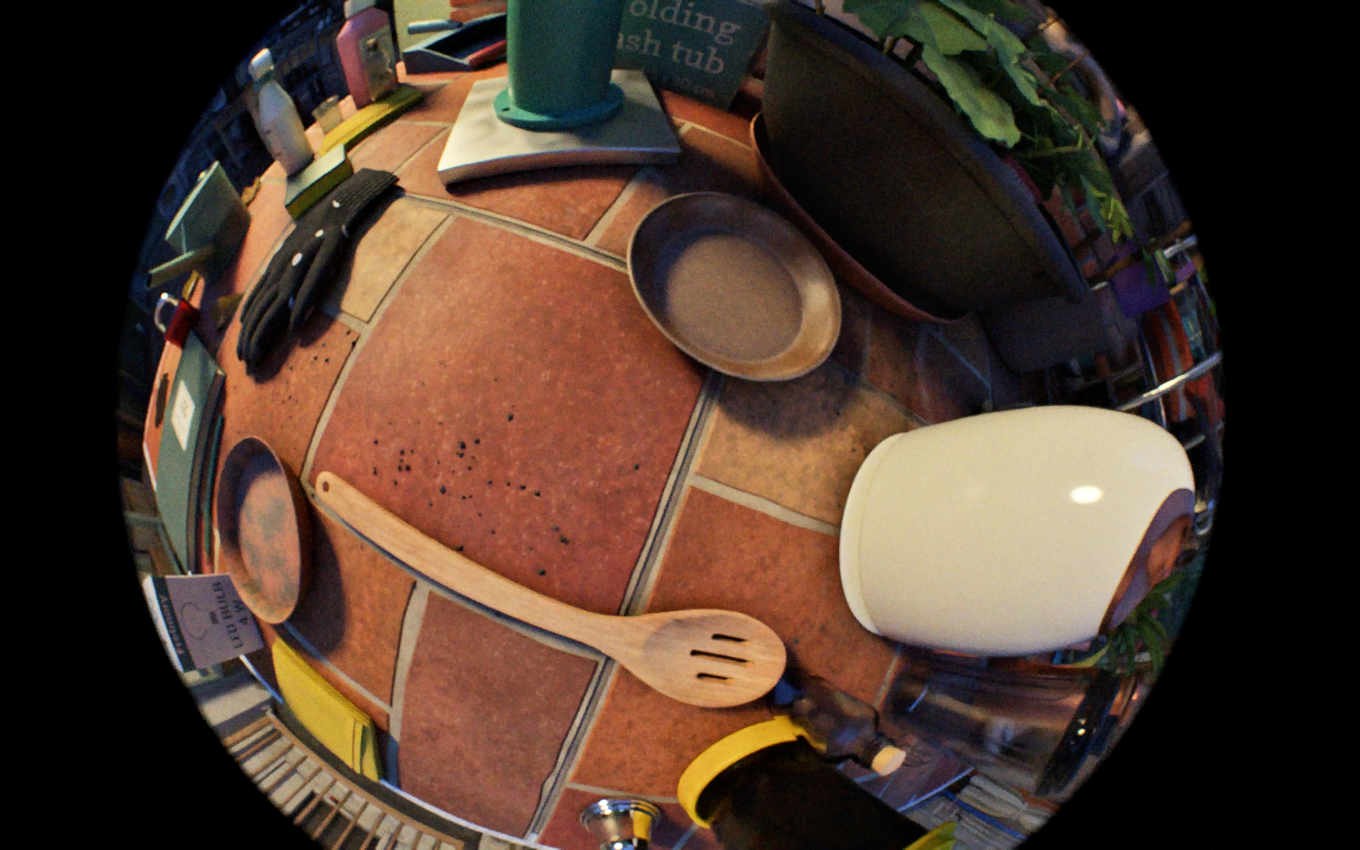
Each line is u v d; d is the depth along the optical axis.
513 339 0.185
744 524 0.190
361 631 0.119
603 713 0.144
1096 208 0.086
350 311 0.161
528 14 0.108
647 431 0.190
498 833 0.088
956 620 0.106
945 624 0.112
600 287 0.206
